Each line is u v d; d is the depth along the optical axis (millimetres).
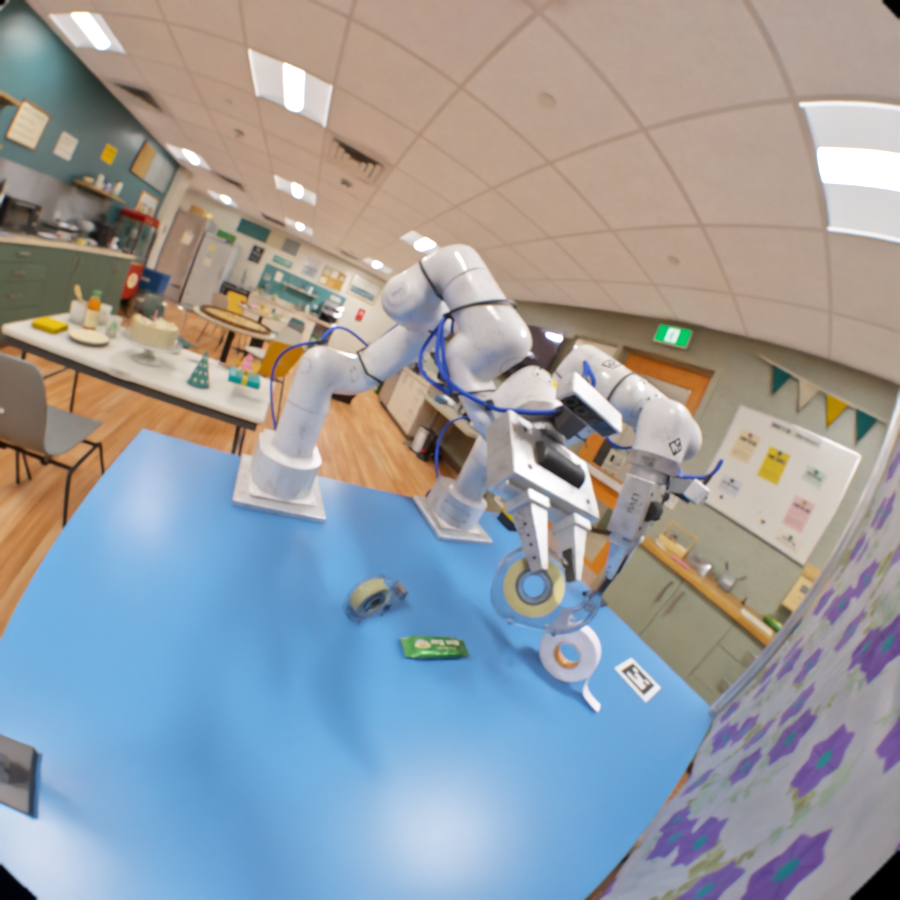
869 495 333
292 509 547
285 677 280
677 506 1980
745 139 630
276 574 410
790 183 644
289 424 532
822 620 274
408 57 971
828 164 460
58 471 1031
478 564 704
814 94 302
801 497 1292
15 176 887
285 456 544
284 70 1245
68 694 128
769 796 99
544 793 248
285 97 1544
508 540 899
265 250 6455
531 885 141
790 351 1501
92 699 141
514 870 156
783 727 165
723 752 264
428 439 4255
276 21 796
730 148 708
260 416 1194
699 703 471
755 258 1121
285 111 1656
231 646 278
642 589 1658
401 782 224
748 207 893
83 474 1137
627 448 583
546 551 261
